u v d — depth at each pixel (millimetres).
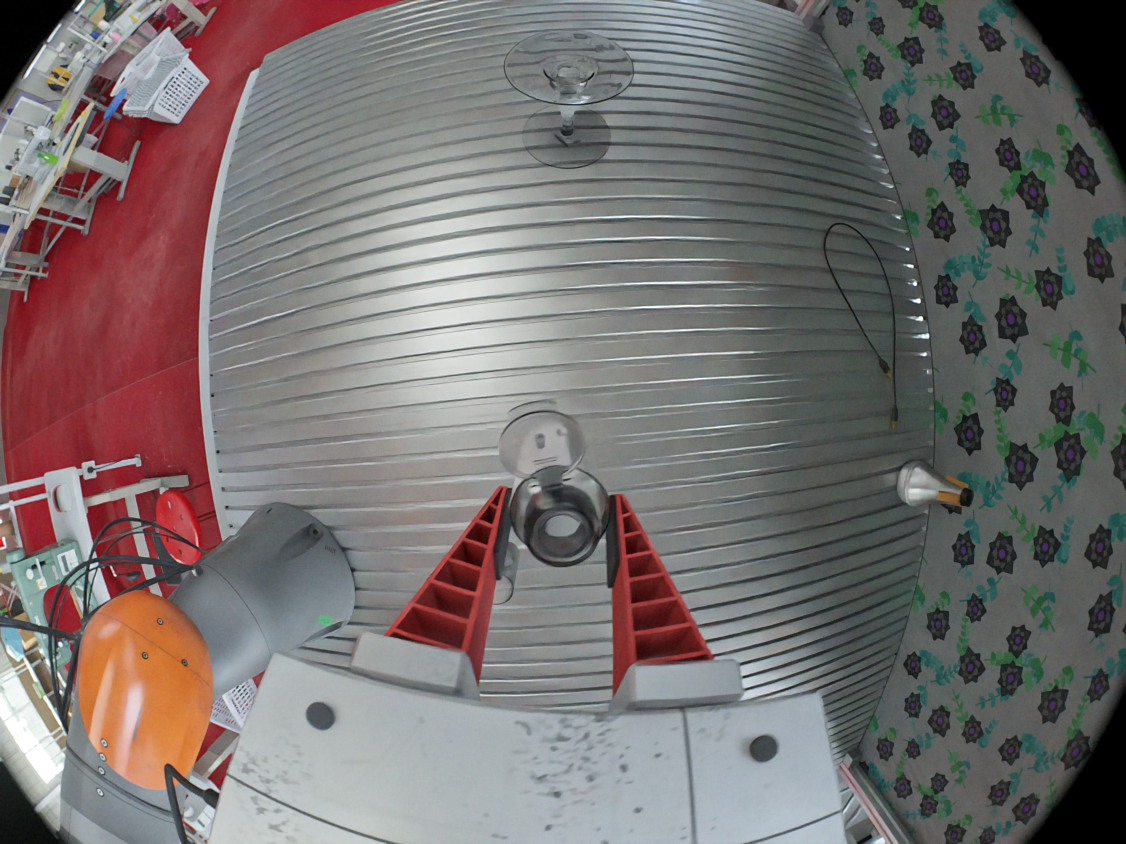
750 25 454
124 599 201
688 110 487
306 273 527
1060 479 203
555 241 515
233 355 541
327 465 562
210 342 540
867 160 476
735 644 558
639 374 527
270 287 530
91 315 1472
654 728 60
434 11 474
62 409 1547
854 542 538
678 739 57
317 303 530
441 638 108
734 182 499
